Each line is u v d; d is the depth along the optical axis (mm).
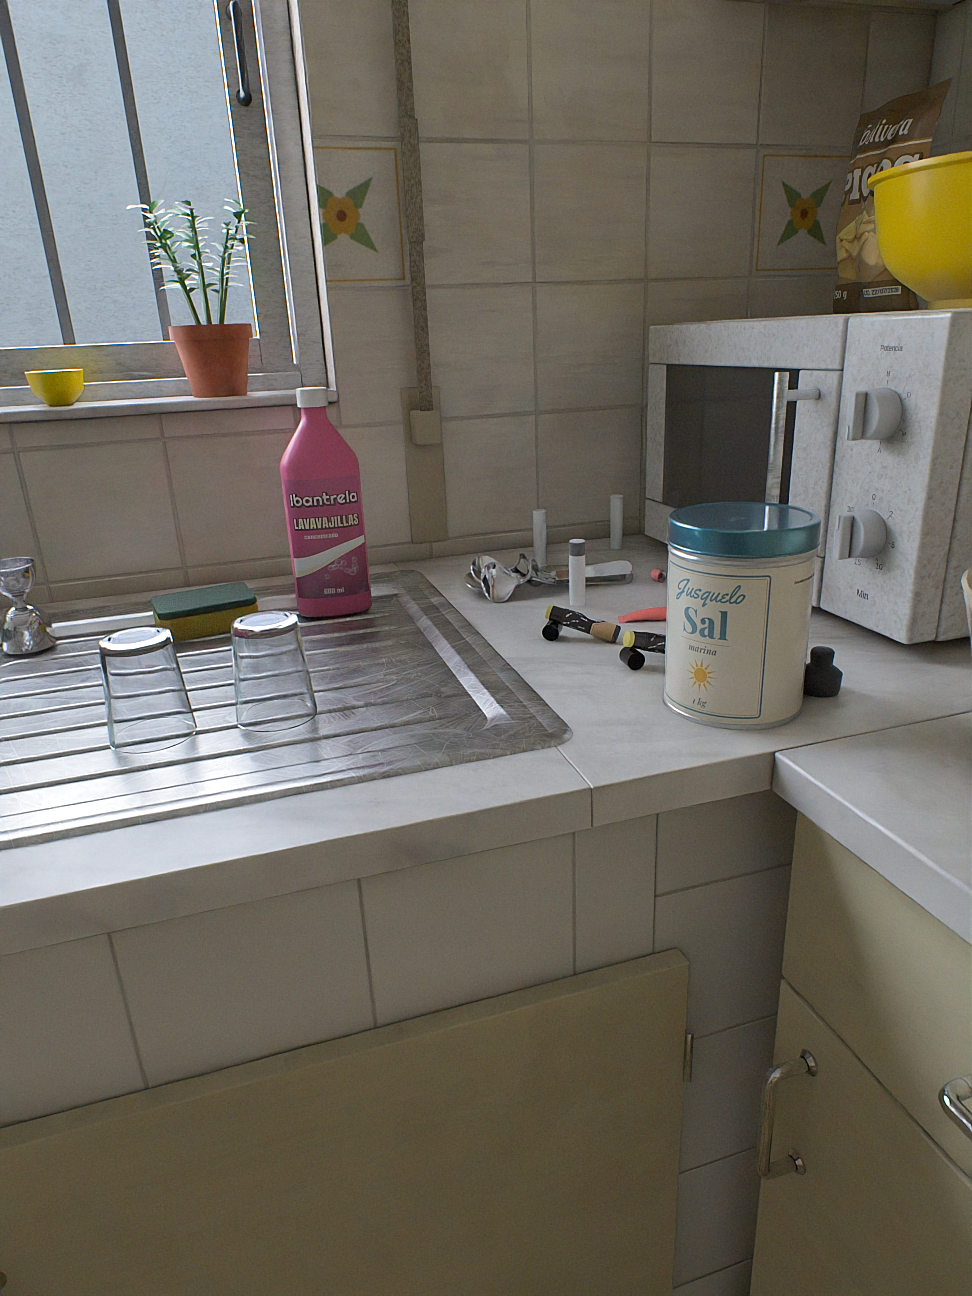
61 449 926
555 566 947
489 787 532
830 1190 594
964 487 654
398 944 572
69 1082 530
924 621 687
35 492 932
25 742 631
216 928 526
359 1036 580
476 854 568
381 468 1038
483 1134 627
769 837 645
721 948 668
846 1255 587
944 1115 475
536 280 1022
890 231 757
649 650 704
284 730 632
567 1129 652
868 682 660
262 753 598
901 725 591
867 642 741
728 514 596
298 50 898
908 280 779
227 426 970
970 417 637
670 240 1056
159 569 998
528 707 636
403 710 656
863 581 726
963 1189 469
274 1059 564
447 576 1001
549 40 942
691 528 564
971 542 674
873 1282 562
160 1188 553
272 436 988
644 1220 717
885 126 923
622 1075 651
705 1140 739
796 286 1128
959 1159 469
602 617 835
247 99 960
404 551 1082
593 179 1004
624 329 1075
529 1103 631
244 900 479
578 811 530
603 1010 623
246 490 999
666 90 997
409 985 586
